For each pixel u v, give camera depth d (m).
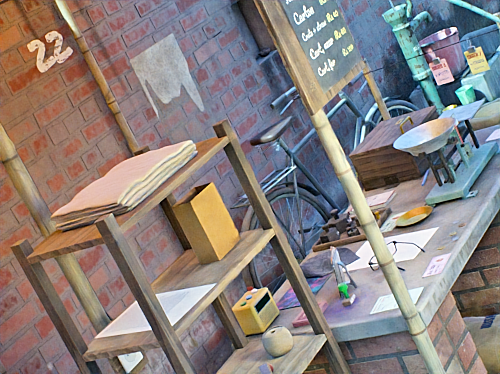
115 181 2.868
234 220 5.479
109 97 4.848
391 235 3.782
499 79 7.049
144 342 2.729
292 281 3.183
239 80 5.791
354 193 2.977
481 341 4.160
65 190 4.599
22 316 4.258
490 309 4.497
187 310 2.804
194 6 5.620
